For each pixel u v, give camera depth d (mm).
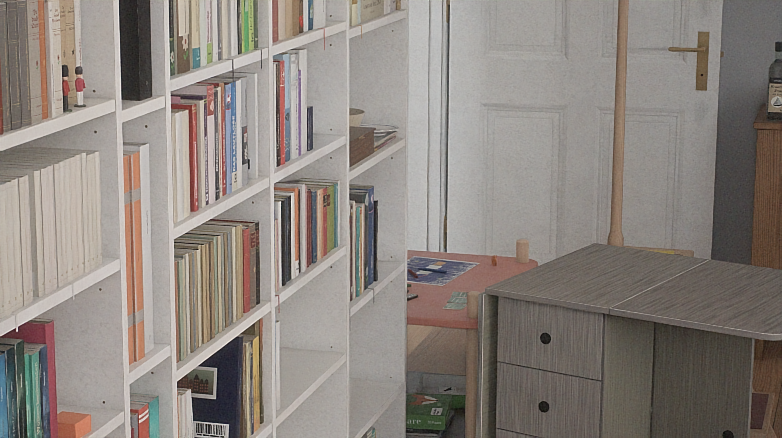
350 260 4077
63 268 2596
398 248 4477
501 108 6448
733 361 4257
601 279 4331
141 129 2926
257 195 3447
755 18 6427
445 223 6609
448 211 6556
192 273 3114
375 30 4376
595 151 6412
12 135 2396
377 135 4337
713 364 4288
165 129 2914
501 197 6517
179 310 3066
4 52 2381
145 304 2924
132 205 2837
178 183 3016
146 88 2857
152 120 2917
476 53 6413
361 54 4398
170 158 2936
